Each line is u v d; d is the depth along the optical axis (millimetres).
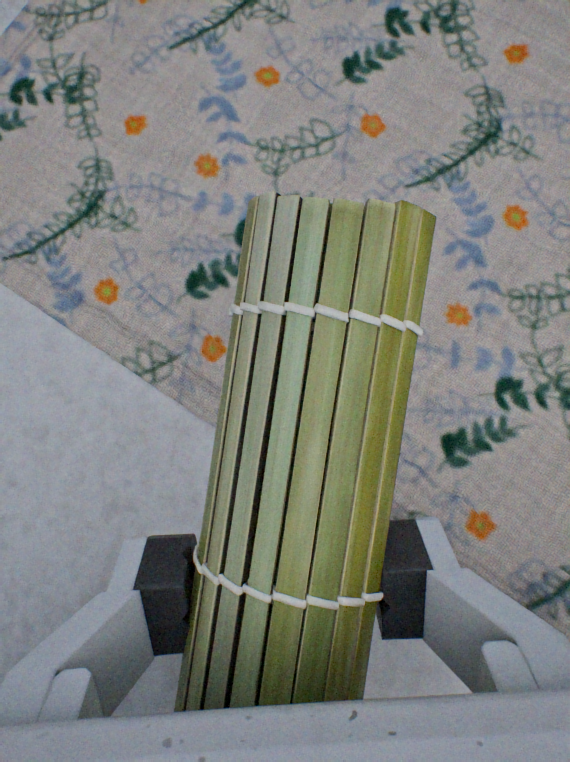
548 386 198
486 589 100
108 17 236
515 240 210
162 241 215
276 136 222
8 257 216
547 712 71
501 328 203
